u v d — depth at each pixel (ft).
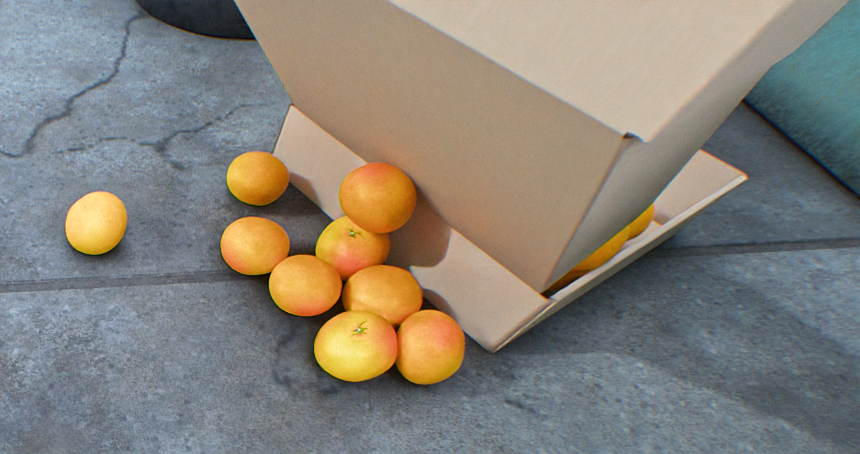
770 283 1.769
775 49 0.569
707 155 1.715
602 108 0.611
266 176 1.764
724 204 1.961
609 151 0.652
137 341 1.616
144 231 1.853
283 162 1.966
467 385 1.552
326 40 1.069
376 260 1.623
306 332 1.642
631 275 1.779
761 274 1.788
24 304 1.683
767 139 2.162
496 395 1.536
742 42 0.496
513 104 0.731
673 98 0.555
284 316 1.672
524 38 0.641
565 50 0.613
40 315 1.661
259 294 1.716
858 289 1.760
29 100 2.234
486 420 1.495
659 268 1.797
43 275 1.744
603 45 0.582
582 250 1.165
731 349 1.630
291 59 1.368
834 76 2.021
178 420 1.482
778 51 0.584
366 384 1.550
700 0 0.505
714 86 0.550
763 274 1.789
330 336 1.478
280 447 1.444
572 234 0.938
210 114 2.201
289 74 1.506
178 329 1.641
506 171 0.928
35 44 2.455
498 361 1.597
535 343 1.632
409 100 0.997
